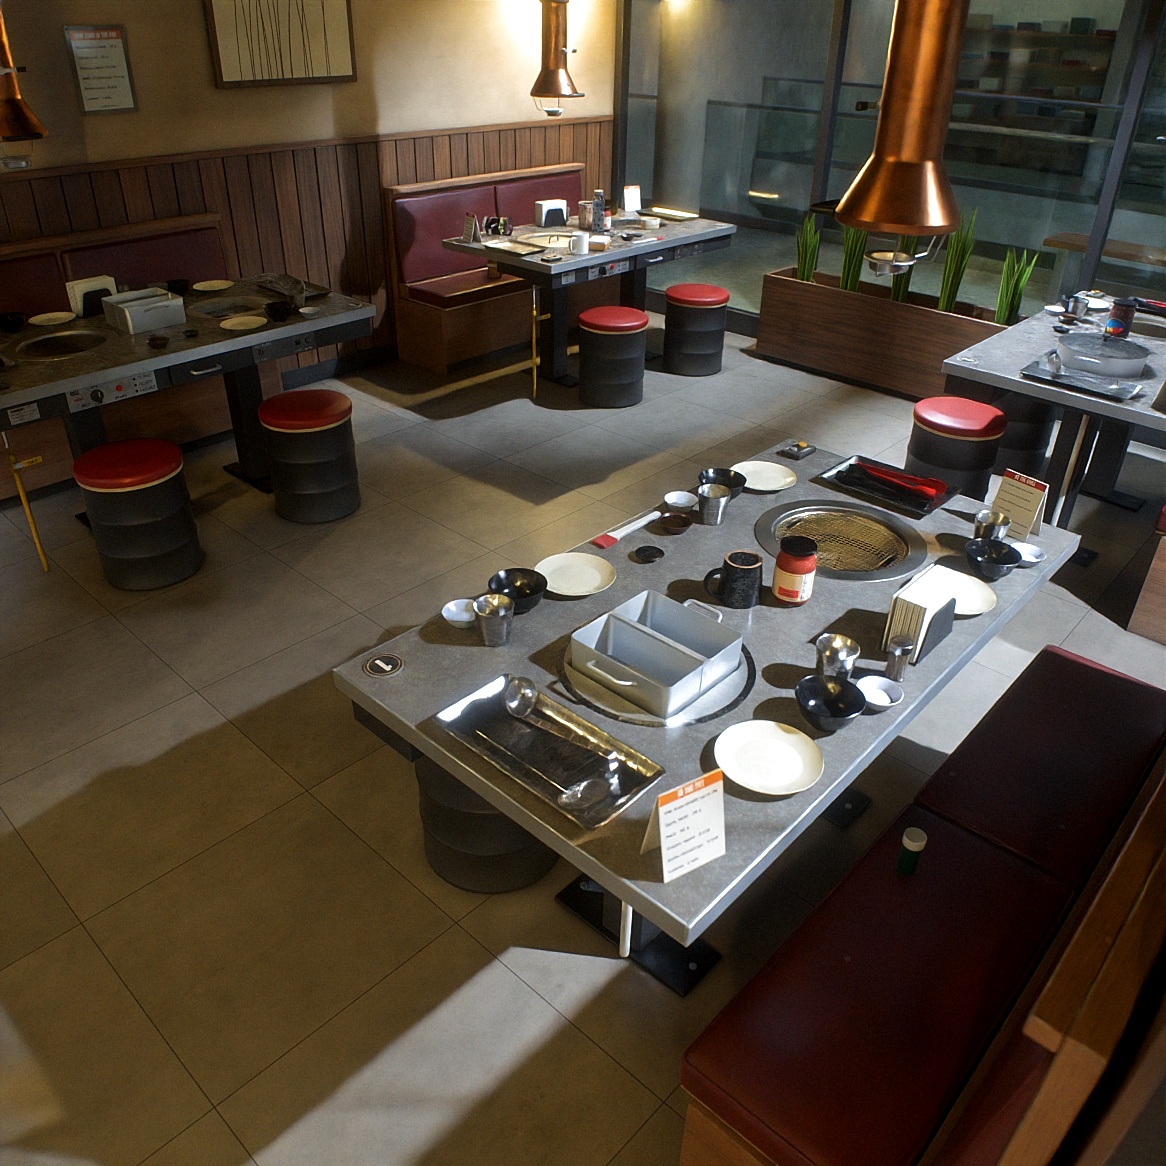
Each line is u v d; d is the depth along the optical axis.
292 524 3.680
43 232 3.821
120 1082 1.743
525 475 4.096
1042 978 1.466
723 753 1.463
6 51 2.753
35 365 3.051
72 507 3.783
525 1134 1.682
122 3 3.715
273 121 4.376
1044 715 2.036
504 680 1.609
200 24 3.968
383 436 4.448
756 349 5.510
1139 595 3.049
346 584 3.303
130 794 2.402
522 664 1.677
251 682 2.815
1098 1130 0.823
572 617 1.809
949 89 1.575
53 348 3.230
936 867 1.659
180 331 3.381
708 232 5.090
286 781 2.456
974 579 1.921
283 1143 1.656
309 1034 1.843
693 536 2.095
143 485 3.058
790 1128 1.262
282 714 2.690
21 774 2.454
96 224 3.965
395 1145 1.659
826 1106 1.285
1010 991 1.448
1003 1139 0.955
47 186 3.766
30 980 1.925
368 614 3.142
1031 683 2.129
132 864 2.203
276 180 4.487
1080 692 2.101
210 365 3.285
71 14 3.598
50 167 3.759
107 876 2.170
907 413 4.823
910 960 1.495
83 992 1.906
